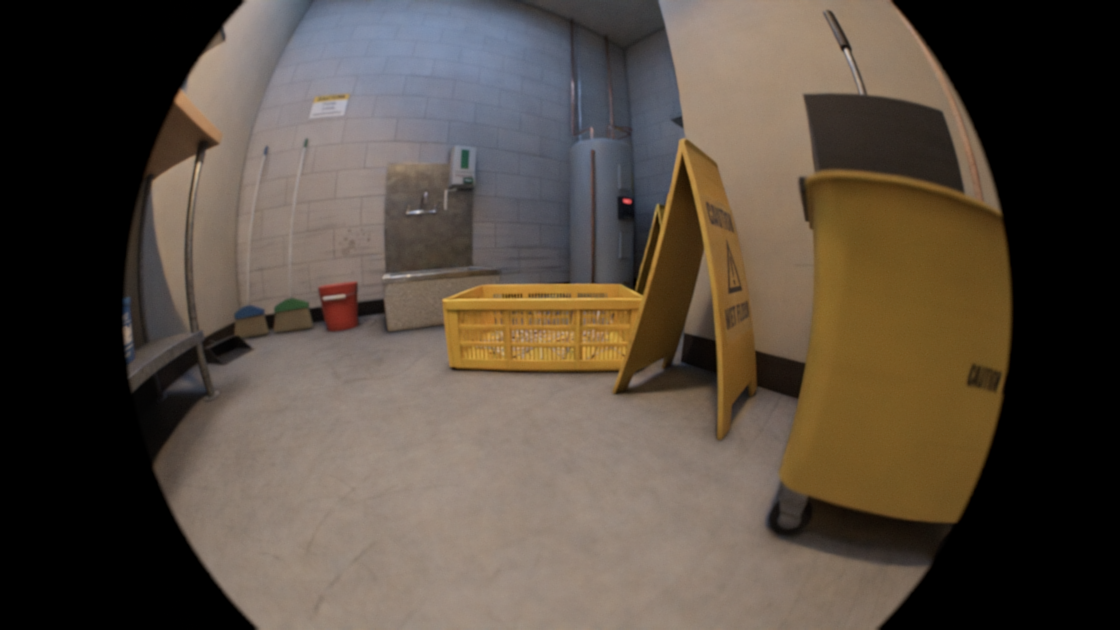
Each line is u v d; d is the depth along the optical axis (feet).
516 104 6.193
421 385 2.196
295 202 3.390
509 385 2.311
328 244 4.273
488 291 3.682
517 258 7.113
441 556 0.701
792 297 1.753
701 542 0.759
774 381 1.911
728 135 1.939
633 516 0.970
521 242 7.103
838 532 0.481
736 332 1.638
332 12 1.995
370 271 4.980
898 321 0.341
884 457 0.335
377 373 2.337
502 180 6.469
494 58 5.432
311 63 2.520
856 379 0.461
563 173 7.489
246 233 2.825
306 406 1.494
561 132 7.188
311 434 1.202
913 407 0.274
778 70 1.278
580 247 6.837
